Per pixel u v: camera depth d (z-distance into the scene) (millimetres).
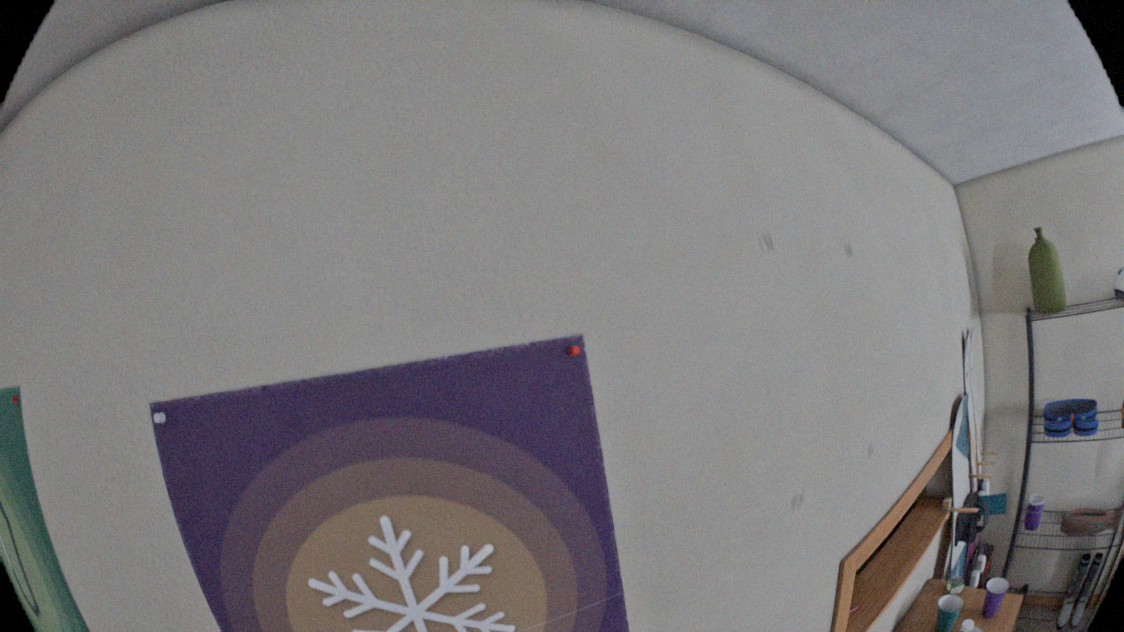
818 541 545
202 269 267
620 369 418
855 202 690
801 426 534
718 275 487
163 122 243
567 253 407
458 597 328
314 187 315
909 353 751
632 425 418
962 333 1063
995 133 720
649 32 500
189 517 235
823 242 606
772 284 530
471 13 391
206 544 239
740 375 487
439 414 343
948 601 644
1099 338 579
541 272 395
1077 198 613
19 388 133
